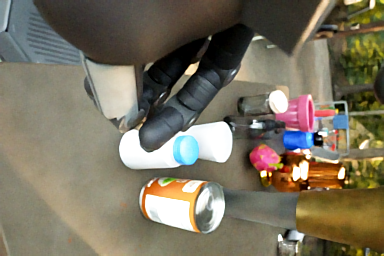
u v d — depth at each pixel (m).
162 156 0.312
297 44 0.060
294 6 0.052
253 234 0.735
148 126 0.122
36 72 0.260
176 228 0.447
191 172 0.491
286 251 0.904
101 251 0.318
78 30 0.058
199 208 0.326
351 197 0.323
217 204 0.364
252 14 0.063
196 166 0.505
